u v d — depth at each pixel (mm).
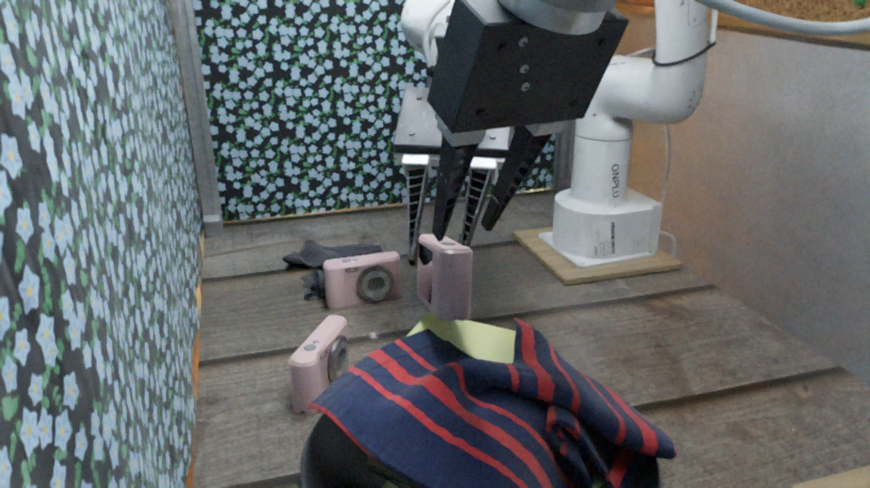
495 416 489
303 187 1173
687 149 1395
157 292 528
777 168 1160
